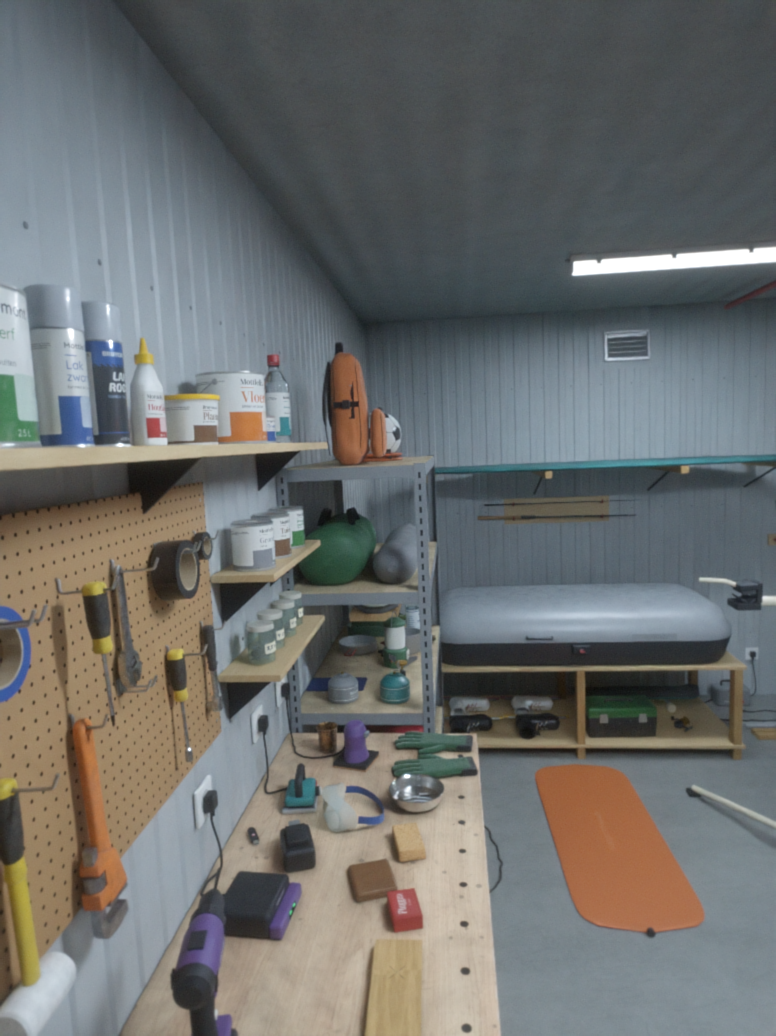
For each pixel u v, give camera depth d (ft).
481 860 5.039
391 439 9.873
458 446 15.279
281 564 5.652
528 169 6.812
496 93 5.281
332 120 5.603
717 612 12.297
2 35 2.981
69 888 3.154
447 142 6.113
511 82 5.127
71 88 3.488
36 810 2.929
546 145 6.268
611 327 14.656
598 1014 7.053
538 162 6.649
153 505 4.027
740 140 6.345
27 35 3.130
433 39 4.534
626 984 7.420
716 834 10.087
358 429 7.539
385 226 8.410
